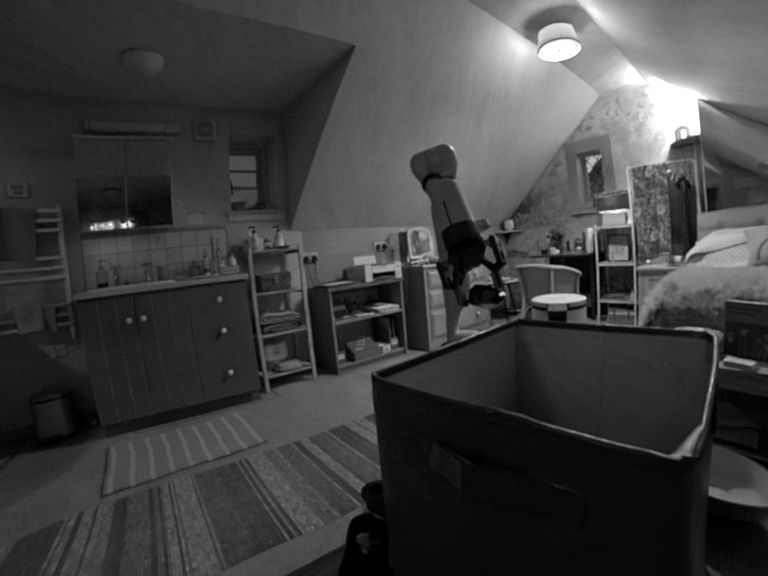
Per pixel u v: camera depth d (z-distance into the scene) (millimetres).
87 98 1911
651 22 1641
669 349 347
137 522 1067
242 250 2663
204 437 1758
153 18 1369
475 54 2350
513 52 2476
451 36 2141
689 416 330
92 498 1200
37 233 1741
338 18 1728
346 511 1163
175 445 1654
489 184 3822
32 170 1763
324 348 2893
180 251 2362
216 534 1027
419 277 3181
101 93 1888
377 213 3293
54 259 1783
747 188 2329
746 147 2301
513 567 225
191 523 1075
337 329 3154
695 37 1546
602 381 413
